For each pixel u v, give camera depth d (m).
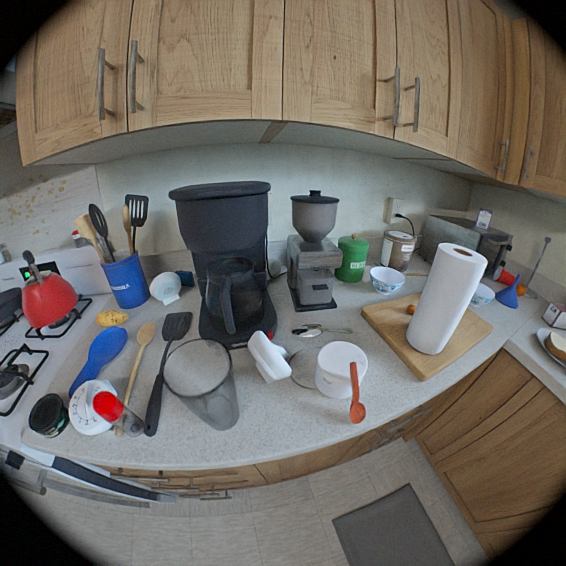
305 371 0.366
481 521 0.268
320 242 0.521
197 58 0.227
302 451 0.243
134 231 0.499
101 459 0.160
